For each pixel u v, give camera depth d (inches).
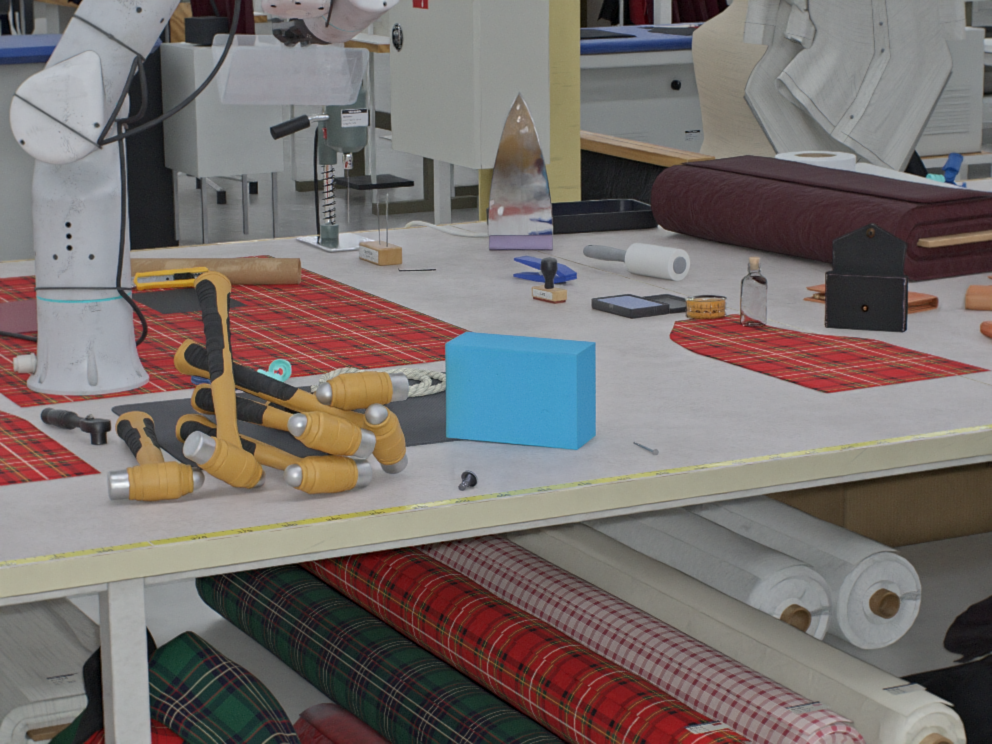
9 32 510.06
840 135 259.92
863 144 260.97
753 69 257.91
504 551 147.46
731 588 155.56
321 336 140.44
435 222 386.79
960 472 183.18
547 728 129.17
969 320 143.31
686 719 118.44
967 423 117.66
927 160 338.96
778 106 259.76
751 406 121.78
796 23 256.21
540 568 143.76
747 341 137.61
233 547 99.69
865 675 124.52
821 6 256.86
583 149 279.46
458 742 130.74
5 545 98.64
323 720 134.56
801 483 116.74
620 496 107.59
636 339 138.86
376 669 141.06
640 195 267.51
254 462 105.95
